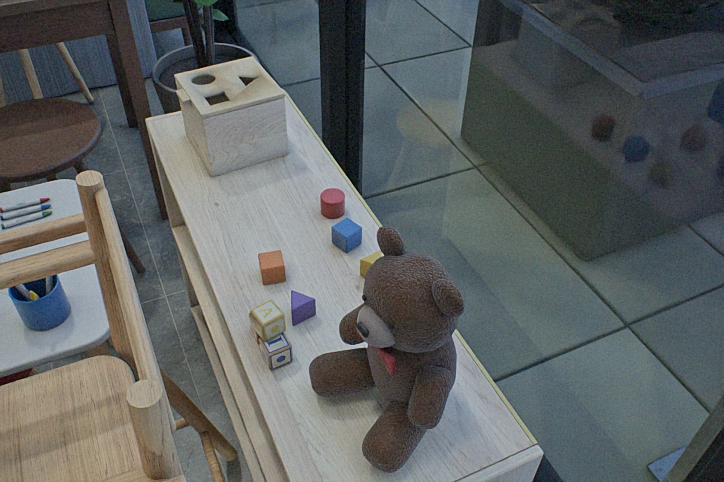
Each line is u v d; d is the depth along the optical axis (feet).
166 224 6.437
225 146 3.729
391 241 2.298
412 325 2.190
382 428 2.446
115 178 6.950
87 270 3.793
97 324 3.505
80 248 2.640
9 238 2.563
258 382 2.795
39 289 3.567
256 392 2.759
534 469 2.650
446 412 2.708
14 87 7.805
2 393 2.874
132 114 7.545
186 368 5.205
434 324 2.188
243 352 2.908
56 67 7.865
